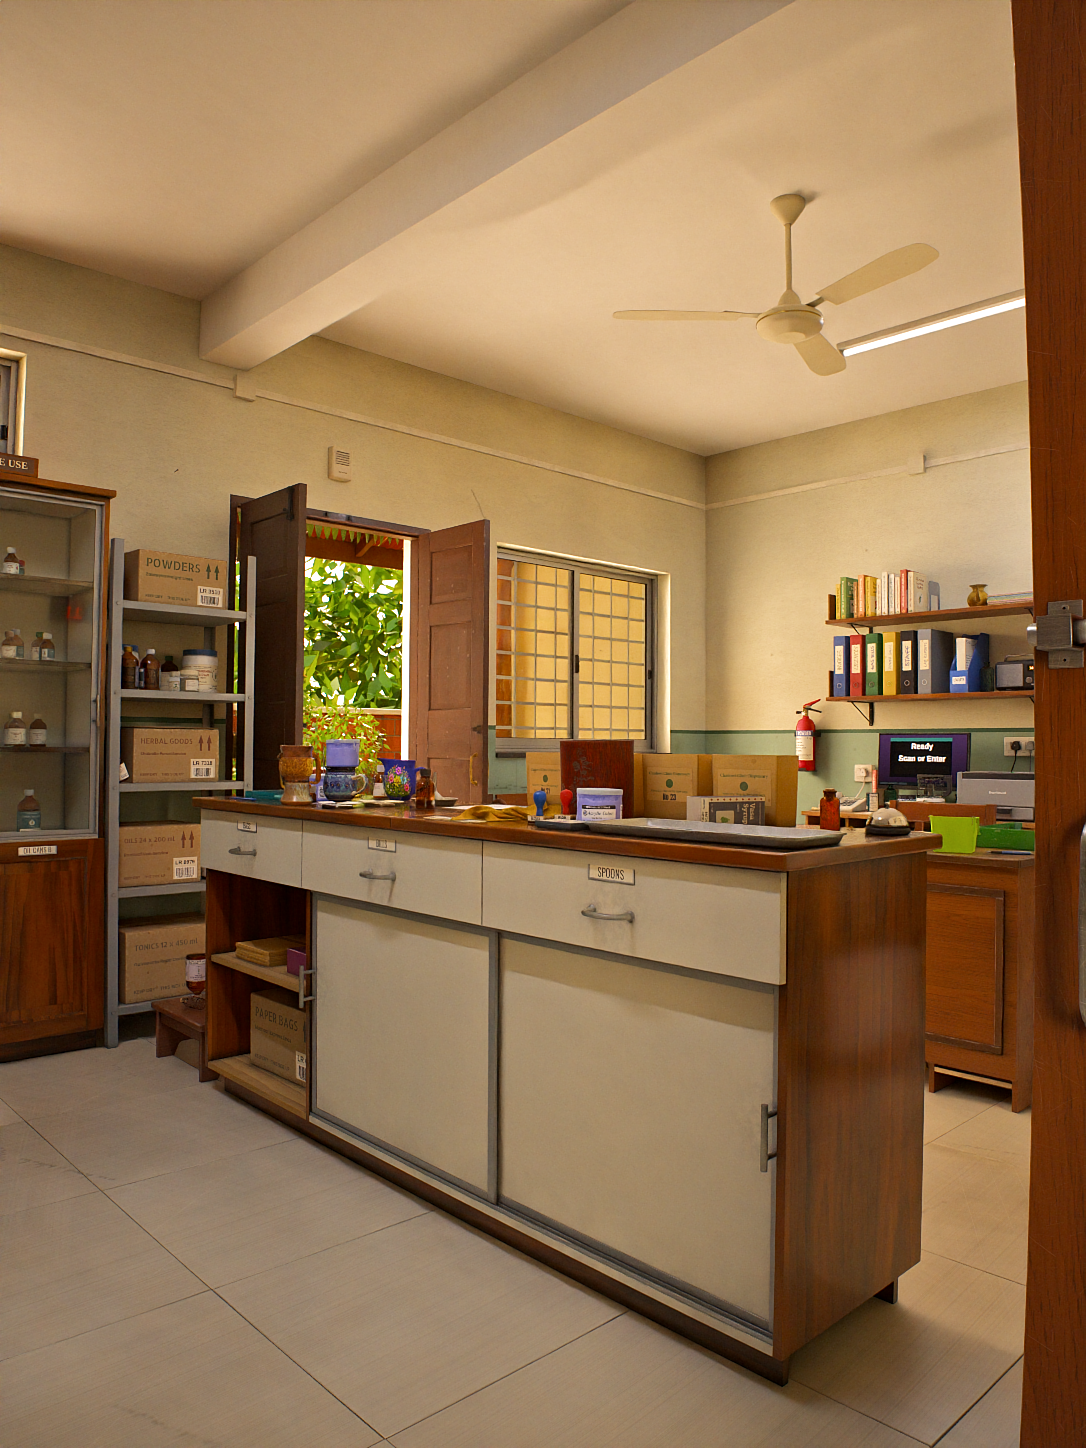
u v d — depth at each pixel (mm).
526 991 2142
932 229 3618
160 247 3794
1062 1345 638
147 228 3647
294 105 2929
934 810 3934
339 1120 2622
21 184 3324
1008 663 4998
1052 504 661
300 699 4015
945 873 3169
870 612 5478
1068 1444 631
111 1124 2872
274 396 4498
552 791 2589
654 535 6248
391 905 2426
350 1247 2185
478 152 2933
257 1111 3008
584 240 3757
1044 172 666
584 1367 1754
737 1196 1741
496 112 2878
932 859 3168
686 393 5415
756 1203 1712
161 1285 2003
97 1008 3553
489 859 2171
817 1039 1713
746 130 3045
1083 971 608
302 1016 2953
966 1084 3272
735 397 5467
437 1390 1683
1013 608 4892
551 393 5437
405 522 4988
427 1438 1558
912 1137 1940
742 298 4238
